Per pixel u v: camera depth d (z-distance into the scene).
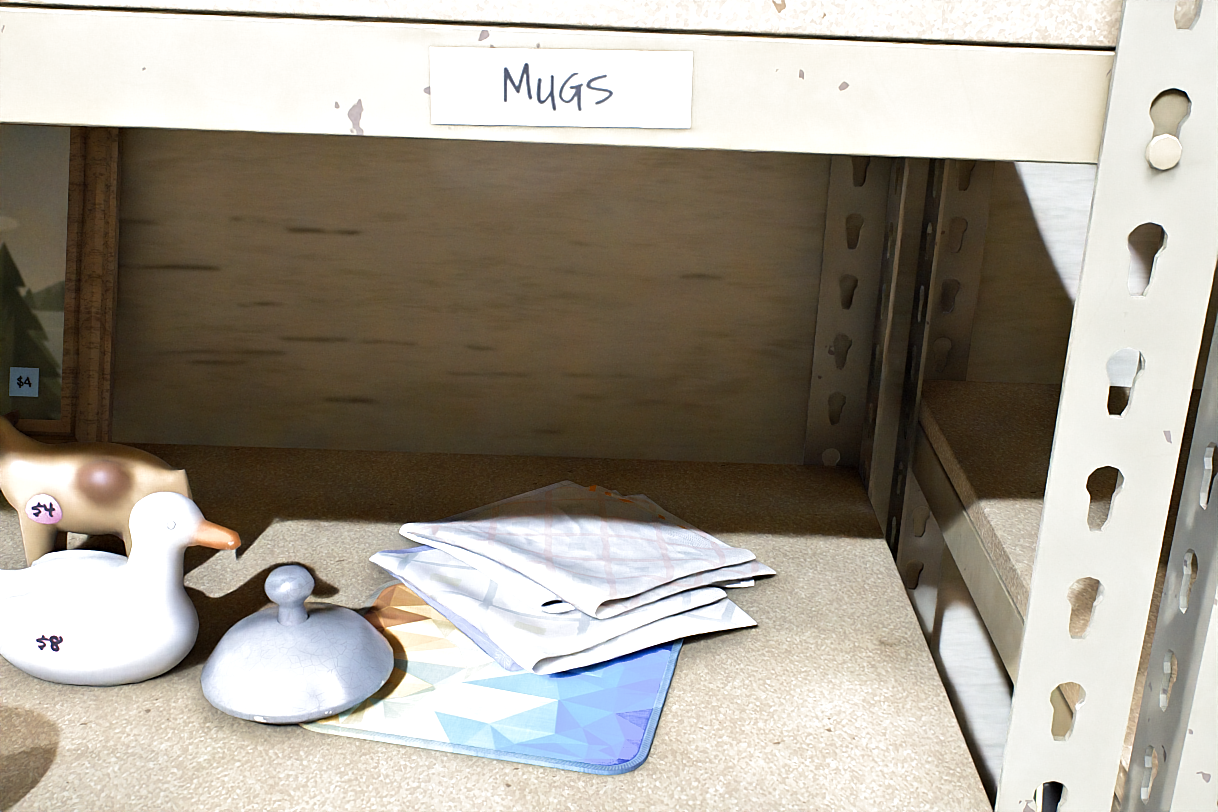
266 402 0.985
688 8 0.413
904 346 0.977
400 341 0.971
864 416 0.948
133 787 0.620
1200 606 0.488
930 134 0.426
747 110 0.423
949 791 0.641
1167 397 0.453
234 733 0.659
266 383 0.981
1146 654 0.635
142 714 0.669
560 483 0.913
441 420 0.991
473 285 0.958
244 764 0.638
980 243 0.908
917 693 0.712
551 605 0.746
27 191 0.900
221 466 0.918
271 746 0.651
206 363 0.975
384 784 0.629
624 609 0.739
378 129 0.423
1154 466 0.461
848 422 0.949
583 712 0.681
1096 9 0.414
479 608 0.722
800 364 0.980
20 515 0.744
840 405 0.991
